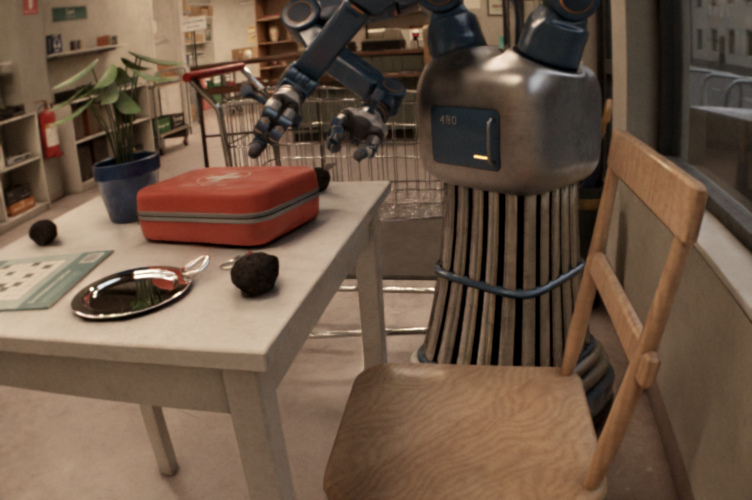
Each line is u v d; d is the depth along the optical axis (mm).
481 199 1352
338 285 954
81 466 1561
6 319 675
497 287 1385
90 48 5138
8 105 4343
